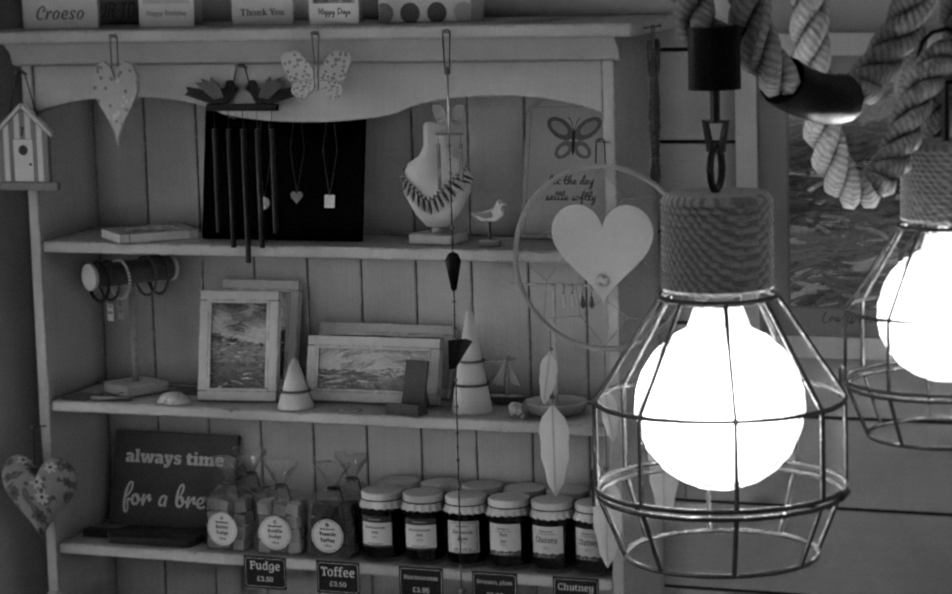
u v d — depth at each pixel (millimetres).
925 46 1972
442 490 4447
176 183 4706
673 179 4382
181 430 4776
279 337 4549
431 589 4413
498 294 4508
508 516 4409
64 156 4659
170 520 4750
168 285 4668
